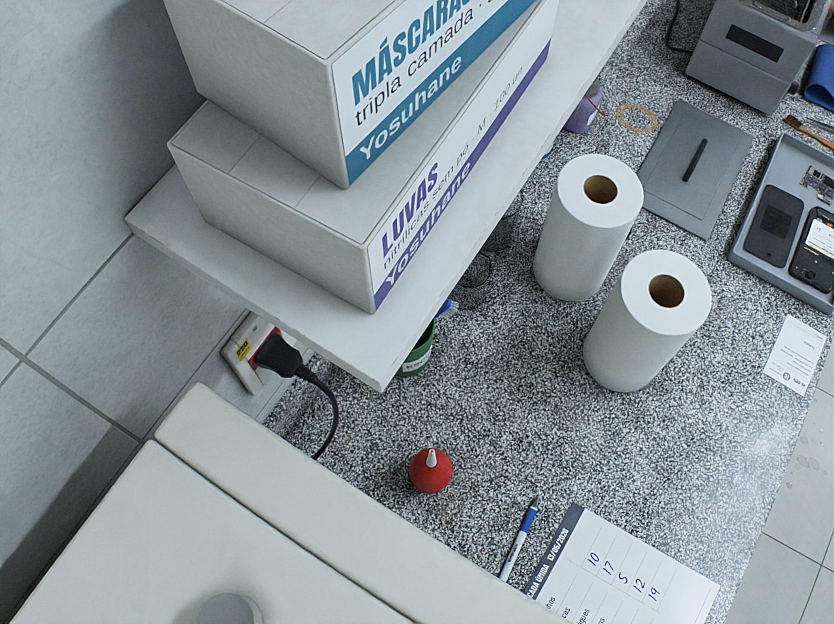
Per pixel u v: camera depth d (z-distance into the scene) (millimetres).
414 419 881
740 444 871
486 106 390
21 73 293
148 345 504
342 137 298
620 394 902
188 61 334
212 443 405
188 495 390
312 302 385
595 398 899
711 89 1158
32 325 379
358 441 865
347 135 299
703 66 1121
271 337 673
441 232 408
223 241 402
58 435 451
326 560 378
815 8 997
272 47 270
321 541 381
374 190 331
